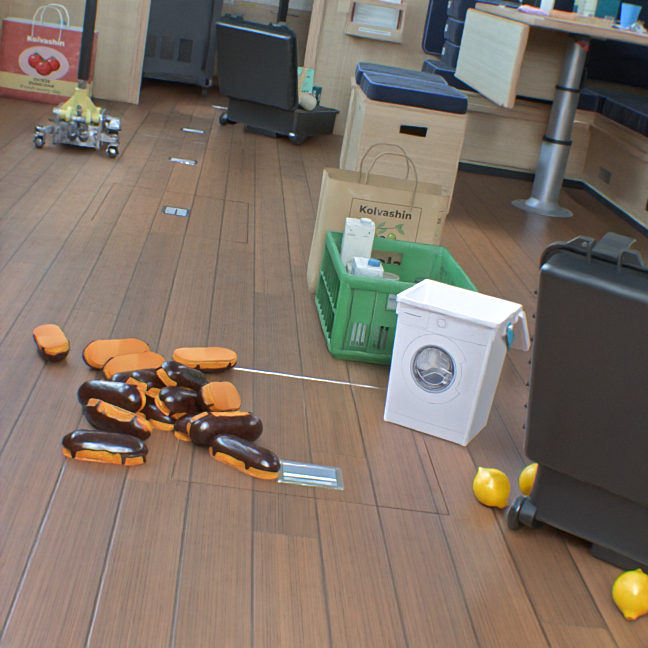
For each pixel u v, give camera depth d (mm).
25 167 3888
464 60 4948
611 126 4956
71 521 1669
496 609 1622
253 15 6725
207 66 6246
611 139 4858
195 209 3694
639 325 1524
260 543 1698
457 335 2129
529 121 5204
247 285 2968
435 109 4103
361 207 2915
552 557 1800
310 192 4254
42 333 2287
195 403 2035
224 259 3173
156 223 3437
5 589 1473
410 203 2920
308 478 1948
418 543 1776
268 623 1498
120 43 5579
